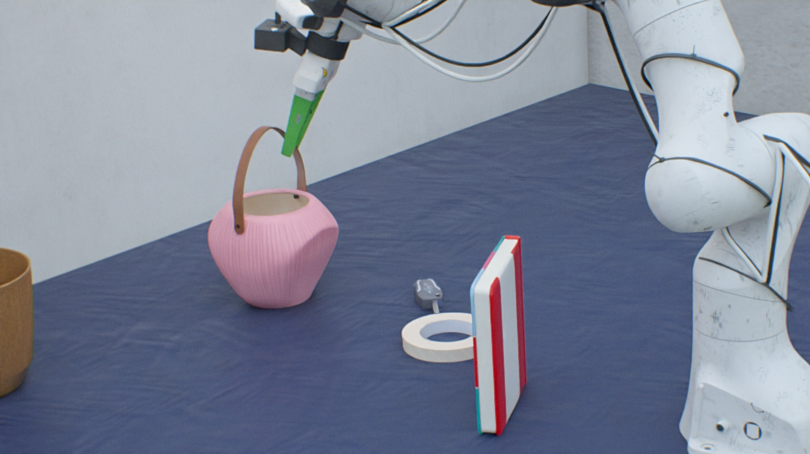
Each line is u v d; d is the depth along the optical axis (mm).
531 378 2335
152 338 2517
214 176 3081
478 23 3514
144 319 2584
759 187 1995
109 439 2223
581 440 2162
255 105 3118
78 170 2862
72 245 2884
